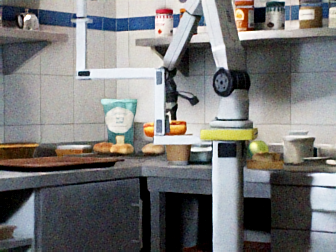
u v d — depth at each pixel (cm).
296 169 293.2
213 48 287.3
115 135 389.6
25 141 365.9
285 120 361.7
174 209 394.3
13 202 291.2
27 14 339.4
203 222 385.6
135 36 404.9
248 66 371.1
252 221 371.5
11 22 358.9
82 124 393.5
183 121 312.8
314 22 333.1
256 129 284.0
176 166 318.5
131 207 321.9
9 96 358.5
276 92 363.8
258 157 304.2
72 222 297.0
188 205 390.0
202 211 385.8
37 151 368.6
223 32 285.6
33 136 369.5
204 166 318.0
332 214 283.1
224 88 283.7
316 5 352.7
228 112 282.7
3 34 316.7
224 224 271.6
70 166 304.0
